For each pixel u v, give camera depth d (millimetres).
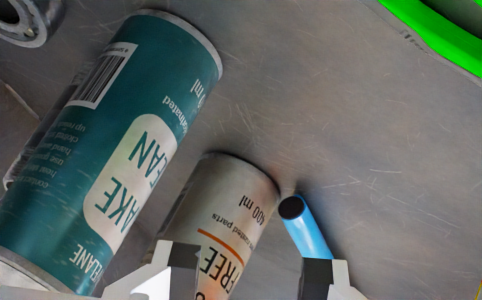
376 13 321
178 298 240
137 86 396
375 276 594
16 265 348
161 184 640
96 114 386
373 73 380
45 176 370
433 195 451
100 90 395
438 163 420
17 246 352
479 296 411
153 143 395
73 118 388
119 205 380
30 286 348
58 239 358
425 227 489
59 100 490
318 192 518
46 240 355
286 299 743
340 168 476
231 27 404
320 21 365
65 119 391
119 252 736
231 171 524
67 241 360
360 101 406
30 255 351
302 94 426
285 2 365
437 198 452
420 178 442
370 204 498
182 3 406
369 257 569
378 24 347
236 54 423
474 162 403
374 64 374
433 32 315
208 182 522
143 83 397
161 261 237
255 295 778
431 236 495
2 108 615
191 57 414
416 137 409
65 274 357
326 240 579
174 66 407
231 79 448
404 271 561
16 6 448
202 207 511
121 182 381
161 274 231
